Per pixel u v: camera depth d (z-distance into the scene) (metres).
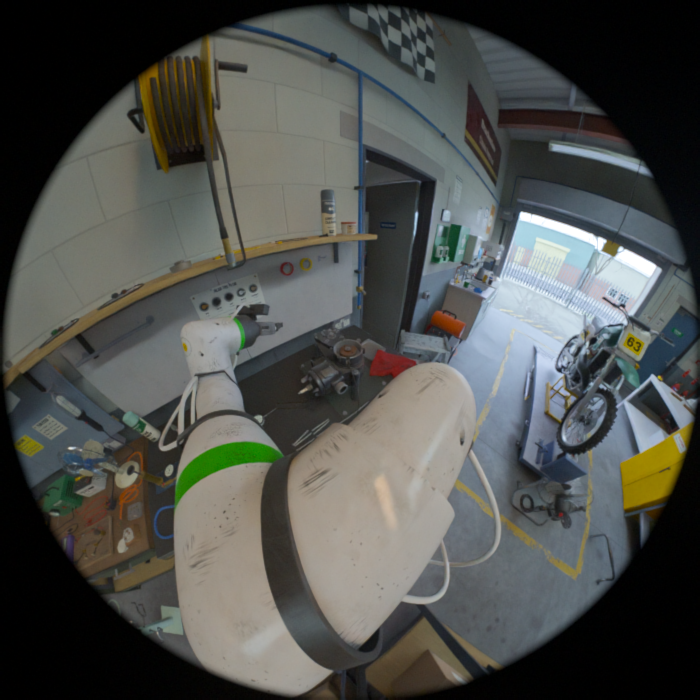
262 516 0.060
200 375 0.290
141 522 0.271
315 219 0.713
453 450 0.097
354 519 0.059
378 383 0.866
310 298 0.914
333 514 0.061
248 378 0.893
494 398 1.742
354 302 1.209
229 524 0.058
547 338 2.767
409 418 0.109
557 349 2.459
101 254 0.228
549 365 1.849
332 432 0.111
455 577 0.587
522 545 0.613
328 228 0.655
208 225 0.448
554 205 1.448
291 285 0.799
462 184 1.269
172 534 0.285
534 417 1.280
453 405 0.116
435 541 0.059
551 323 3.373
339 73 0.276
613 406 0.527
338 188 0.678
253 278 0.655
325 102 0.362
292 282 0.794
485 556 0.127
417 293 1.780
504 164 1.702
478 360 2.263
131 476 0.372
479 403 1.711
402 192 1.252
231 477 0.091
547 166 1.264
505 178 1.967
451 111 0.640
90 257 0.203
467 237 1.668
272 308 0.794
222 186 0.399
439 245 1.500
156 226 0.326
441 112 0.619
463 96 0.564
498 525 0.121
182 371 0.606
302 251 0.738
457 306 2.333
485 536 0.757
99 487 0.265
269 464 0.120
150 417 0.570
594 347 0.867
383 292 2.093
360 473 0.076
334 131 0.476
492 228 2.691
